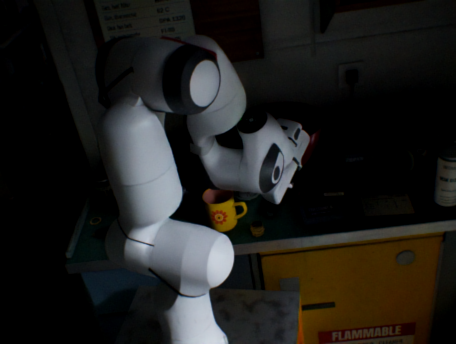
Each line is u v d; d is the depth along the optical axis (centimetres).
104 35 152.1
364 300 145.2
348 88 165.2
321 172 152.5
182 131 173.2
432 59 160.0
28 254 286.4
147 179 75.0
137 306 125.2
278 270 137.8
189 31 151.9
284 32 154.3
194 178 159.7
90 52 156.9
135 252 86.7
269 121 104.7
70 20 151.2
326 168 154.0
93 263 132.8
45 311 246.5
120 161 73.0
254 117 105.4
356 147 145.9
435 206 131.4
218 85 73.9
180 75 68.4
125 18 149.4
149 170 74.4
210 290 126.3
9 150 336.1
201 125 91.0
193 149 103.4
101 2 146.6
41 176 360.0
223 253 84.0
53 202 329.1
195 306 92.6
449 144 121.7
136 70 72.1
